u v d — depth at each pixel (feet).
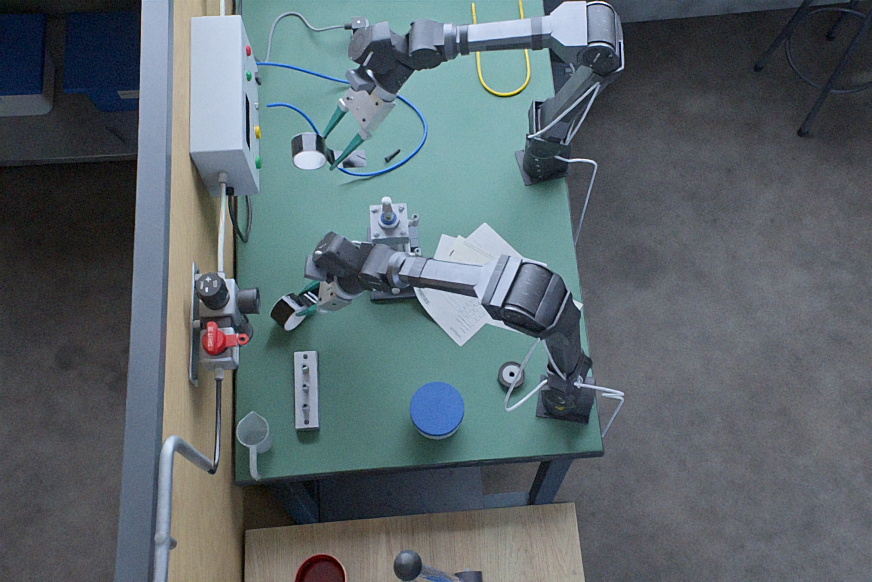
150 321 4.292
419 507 7.720
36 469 8.426
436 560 5.764
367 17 6.779
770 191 9.418
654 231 9.263
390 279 4.968
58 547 8.186
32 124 8.926
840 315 8.944
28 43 8.634
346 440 5.663
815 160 9.541
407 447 5.647
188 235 5.024
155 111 4.691
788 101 9.790
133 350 4.242
